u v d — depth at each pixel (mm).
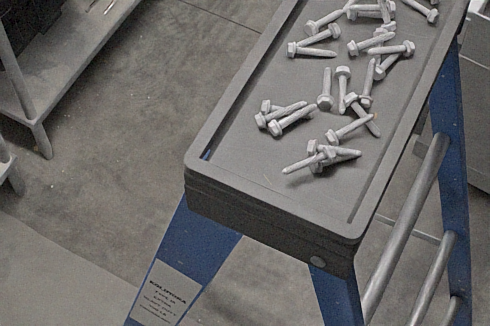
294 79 815
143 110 2864
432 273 1320
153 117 2849
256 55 811
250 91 807
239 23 3064
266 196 730
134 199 2684
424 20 855
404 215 1049
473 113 2244
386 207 2661
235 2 3119
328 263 775
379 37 820
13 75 2303
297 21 854
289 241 775
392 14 851
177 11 3099
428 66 804
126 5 2760
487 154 2356
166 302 1102
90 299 2503
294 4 846
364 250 2583
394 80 814
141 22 3073
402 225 1040
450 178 1216
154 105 2875
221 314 2478
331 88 809
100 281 2535
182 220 860
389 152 752
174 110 2863
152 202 2678
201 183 763
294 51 816
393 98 803
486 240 2595
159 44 3016
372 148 773
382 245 2592
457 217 1314
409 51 816
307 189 751
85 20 2728
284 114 778
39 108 2543
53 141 2802
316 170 751
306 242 758
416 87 791
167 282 1035
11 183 2596
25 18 2510
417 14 860
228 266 2560
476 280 2523
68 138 2808
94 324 2461
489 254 2569
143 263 2566
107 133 2817
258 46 817
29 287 2523
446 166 1191
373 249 2585
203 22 3069
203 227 849
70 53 2655
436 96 1049
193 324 2462
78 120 2846
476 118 2254
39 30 2580
